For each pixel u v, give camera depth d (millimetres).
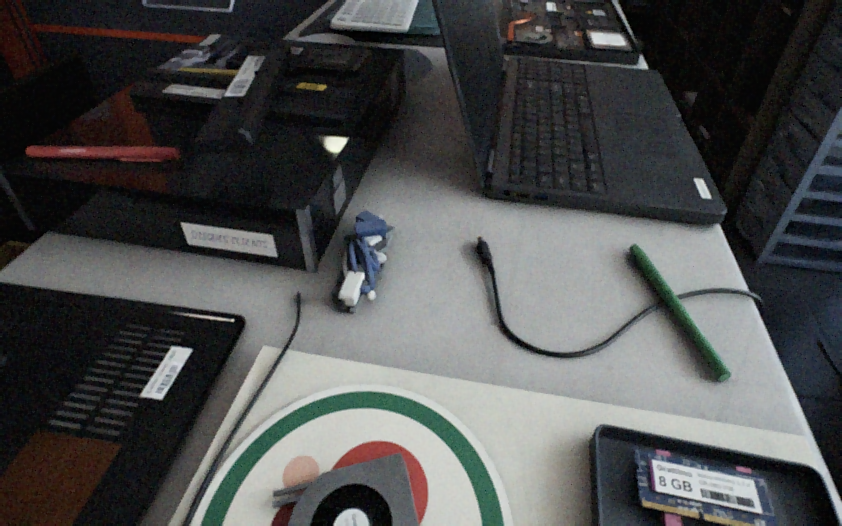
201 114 492
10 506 263
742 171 1923
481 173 483
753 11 2179
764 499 249
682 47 2947
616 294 400
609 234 459
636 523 248
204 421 308
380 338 361
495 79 647
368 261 391
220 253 418
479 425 290
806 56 1640
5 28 1743
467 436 282
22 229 1246
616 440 281
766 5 1874
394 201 492
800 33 1602
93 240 439
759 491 252
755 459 264
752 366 348
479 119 509
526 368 343
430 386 310
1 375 326
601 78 701
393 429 285
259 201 380
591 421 293
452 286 403
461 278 411
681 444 271
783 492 260
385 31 820
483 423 291
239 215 387
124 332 360
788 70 1676
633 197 474
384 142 583
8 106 1219
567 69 725
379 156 558
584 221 473
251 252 409
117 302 376
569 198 477
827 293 1704
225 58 610
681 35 2793
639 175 505
